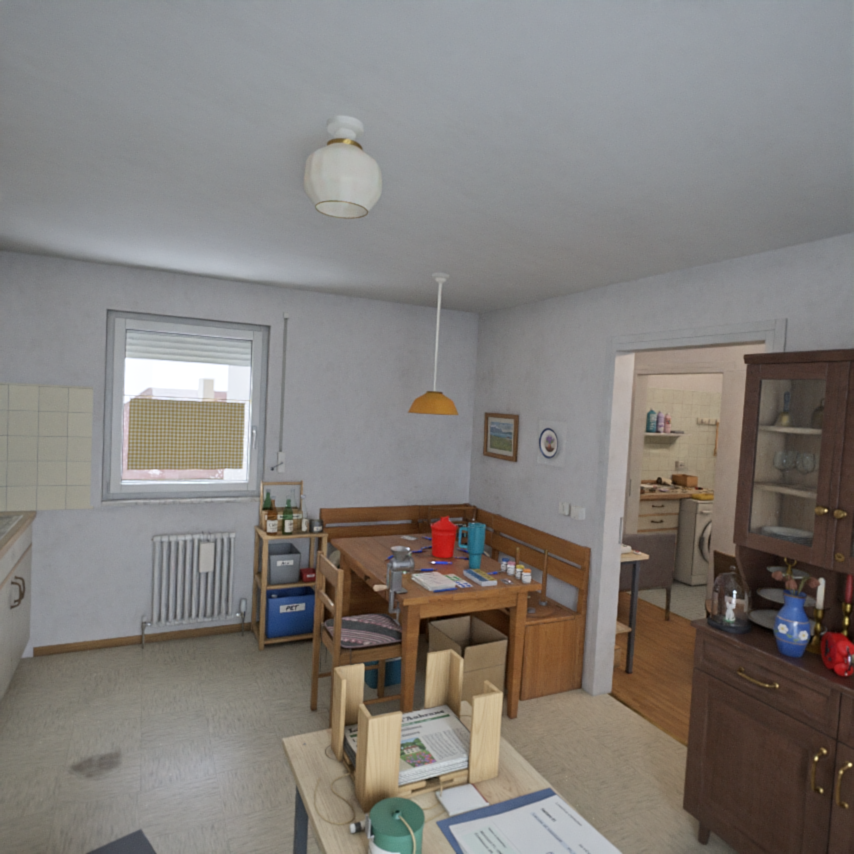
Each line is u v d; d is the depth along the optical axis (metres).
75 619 3.649
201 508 3.931
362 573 3.416
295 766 1.488
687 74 1.258
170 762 2.629
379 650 2.874
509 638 3.158
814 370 2.077
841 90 1.287
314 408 4.224
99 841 2.154
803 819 1.911
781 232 2.288
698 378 6.645
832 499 2.004
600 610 3.422
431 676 1.687
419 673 3.611
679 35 1.129
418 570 3.201
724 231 2.314
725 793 2.158
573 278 3.298
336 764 1.505
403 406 4.529
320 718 3.051
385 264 3.200
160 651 3.722
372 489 4.461
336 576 2.779
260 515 3.982
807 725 1.903
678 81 1.286
